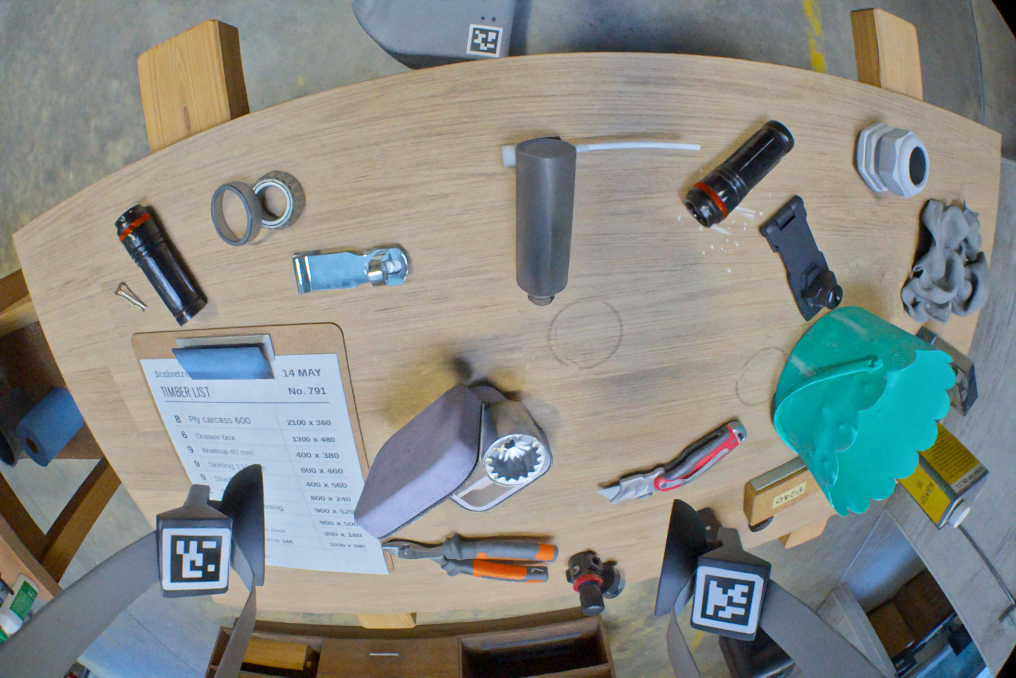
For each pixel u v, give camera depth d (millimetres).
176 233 294
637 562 504
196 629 1906
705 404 395
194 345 332
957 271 294
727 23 791
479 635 1662
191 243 299
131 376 348
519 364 363
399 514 257
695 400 392
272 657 1606
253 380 351
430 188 297
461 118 276
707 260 330
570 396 380
